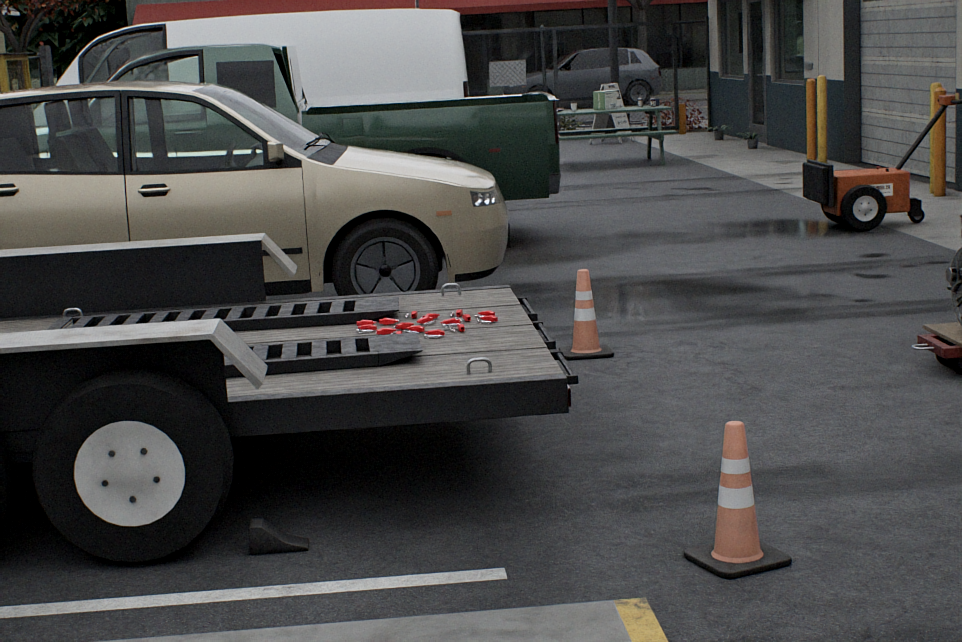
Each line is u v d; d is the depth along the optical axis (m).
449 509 5.405
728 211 13.714
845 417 6.364
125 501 4.907
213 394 5.098
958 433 6.025
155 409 4.850
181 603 4.613
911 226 12.082
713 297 9.373
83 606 4.630
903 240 11.346
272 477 5.932
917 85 15.779
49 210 8.372
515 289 10.073
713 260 10.867
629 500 5.396
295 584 4.726
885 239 11.447
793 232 12.103
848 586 4.458
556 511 5.316
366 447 6.302
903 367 7.218
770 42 20.596
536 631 4.247
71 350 5.030
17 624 4.511
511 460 5.991
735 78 22.907
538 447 6.159
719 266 10.579
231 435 5.142
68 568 4.989
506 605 4.457
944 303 8.770
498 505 5.420
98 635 4.392
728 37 23.630
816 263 10.481
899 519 5.030
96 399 4.828
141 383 4.837
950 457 5.704
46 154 9.895
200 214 8.435
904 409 6.442
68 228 8.391
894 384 6.892
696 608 4.354
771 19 20.537
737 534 4.644
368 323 6.347
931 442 5.919
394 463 6.038
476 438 6.351
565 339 8.323
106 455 4.872
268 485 5.826
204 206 8.432
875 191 11.868
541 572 4.717
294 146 10.048
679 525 5.093
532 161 11.693
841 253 10.872
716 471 5.691
